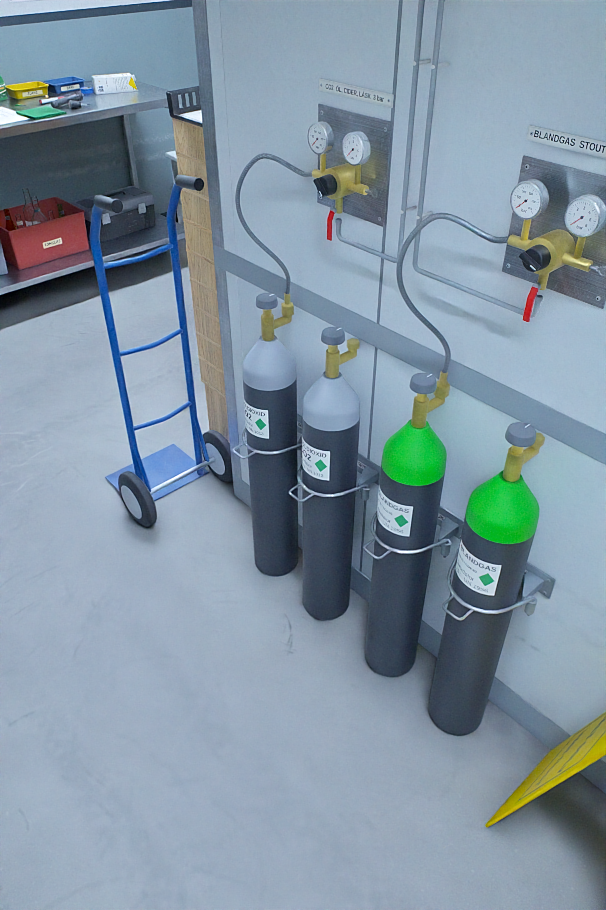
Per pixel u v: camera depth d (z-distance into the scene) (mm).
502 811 1570
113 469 2626
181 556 2281
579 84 1040
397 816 1639
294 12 1384
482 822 1628
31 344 3352
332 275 1629
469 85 1172
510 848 1584
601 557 1388
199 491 2529
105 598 2146
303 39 1396
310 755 1755
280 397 1790
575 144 1078
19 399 2989
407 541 1591
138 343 3359
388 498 1544
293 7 1380
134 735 1797
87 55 3658
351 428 1653
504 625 1531
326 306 1689
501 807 1635
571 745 1541
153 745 1776
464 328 1401
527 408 1365
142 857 1570
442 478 1516
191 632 2047
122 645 2012
